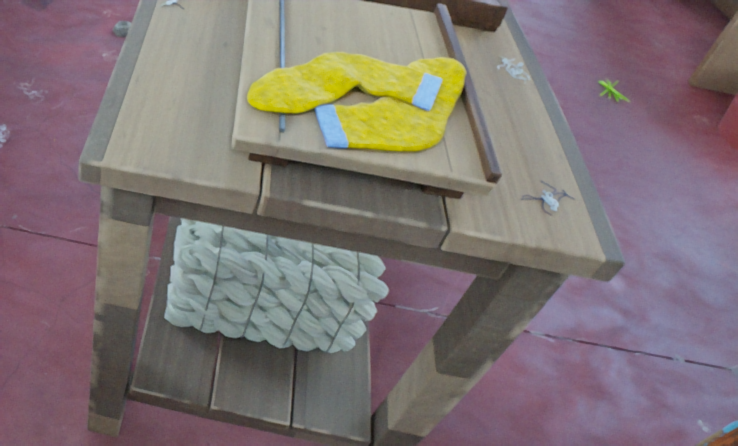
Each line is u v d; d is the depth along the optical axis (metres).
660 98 1.816
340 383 0.993
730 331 1.190
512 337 0.678
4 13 2.268
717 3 2.229
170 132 0.685
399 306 1.321
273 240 0.982
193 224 1.016
